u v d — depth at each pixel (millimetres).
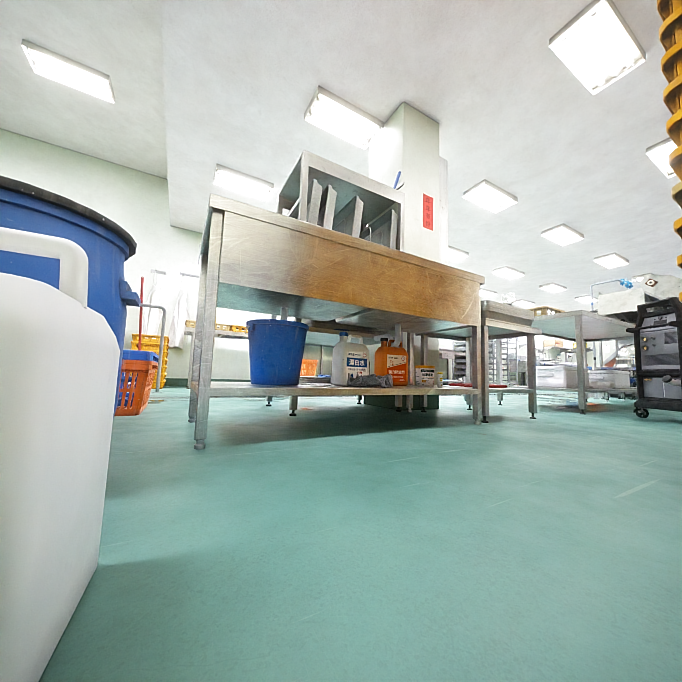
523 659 270
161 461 814
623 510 594
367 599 336
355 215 2087
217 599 329
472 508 581
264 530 476
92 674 244
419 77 2252
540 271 6155
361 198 2385
